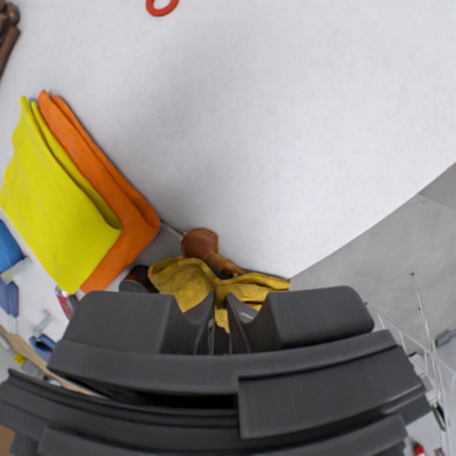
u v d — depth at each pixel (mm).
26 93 118
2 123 132
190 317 75
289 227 150
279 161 131
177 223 160
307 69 102
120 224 150
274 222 150
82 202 132
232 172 138
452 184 252
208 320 85
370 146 116
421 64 82
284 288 176
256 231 155
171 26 96
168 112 124
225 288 131
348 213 139
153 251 175
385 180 124
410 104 97
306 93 109
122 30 97
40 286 242
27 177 135
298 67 102
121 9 88
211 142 130
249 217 151
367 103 104
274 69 105
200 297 179
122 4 86
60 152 126
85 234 144
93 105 123
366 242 1089
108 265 173
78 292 224
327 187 134
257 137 126
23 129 121
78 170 135
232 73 109
